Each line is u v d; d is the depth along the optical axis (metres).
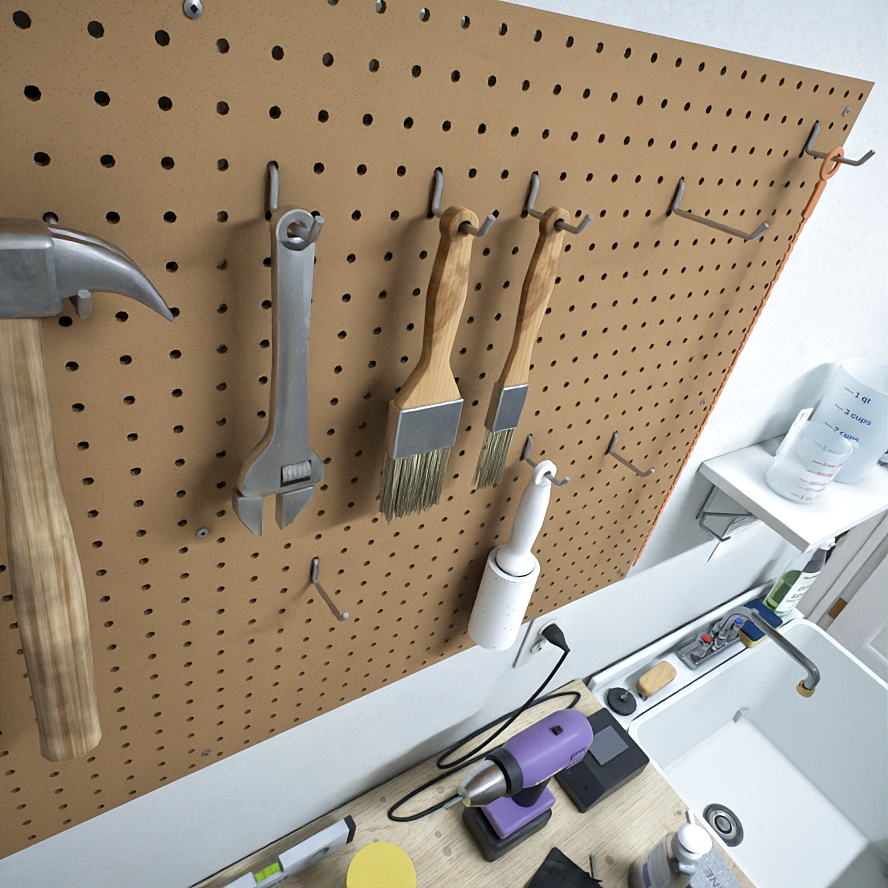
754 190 0.580
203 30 0.289
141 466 0.400
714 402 0.704
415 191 0.394
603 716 1.049
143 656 0.497
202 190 0.328
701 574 1.217
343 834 0.845
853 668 1.374
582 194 0.470
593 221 0.492
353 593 0.599
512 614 0.671
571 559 0.813
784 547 1.432
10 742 0.473
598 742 1.007
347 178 0.366
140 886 0.743
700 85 0.471
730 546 1.208
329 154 0.352
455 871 0.871
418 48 0.346
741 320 0.701
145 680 0.514
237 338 0.386
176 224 0.330
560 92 0.410
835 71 0.584
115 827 0.649
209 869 0.812
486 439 0.519
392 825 0.902
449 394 0.453
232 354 0.390
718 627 1.276
